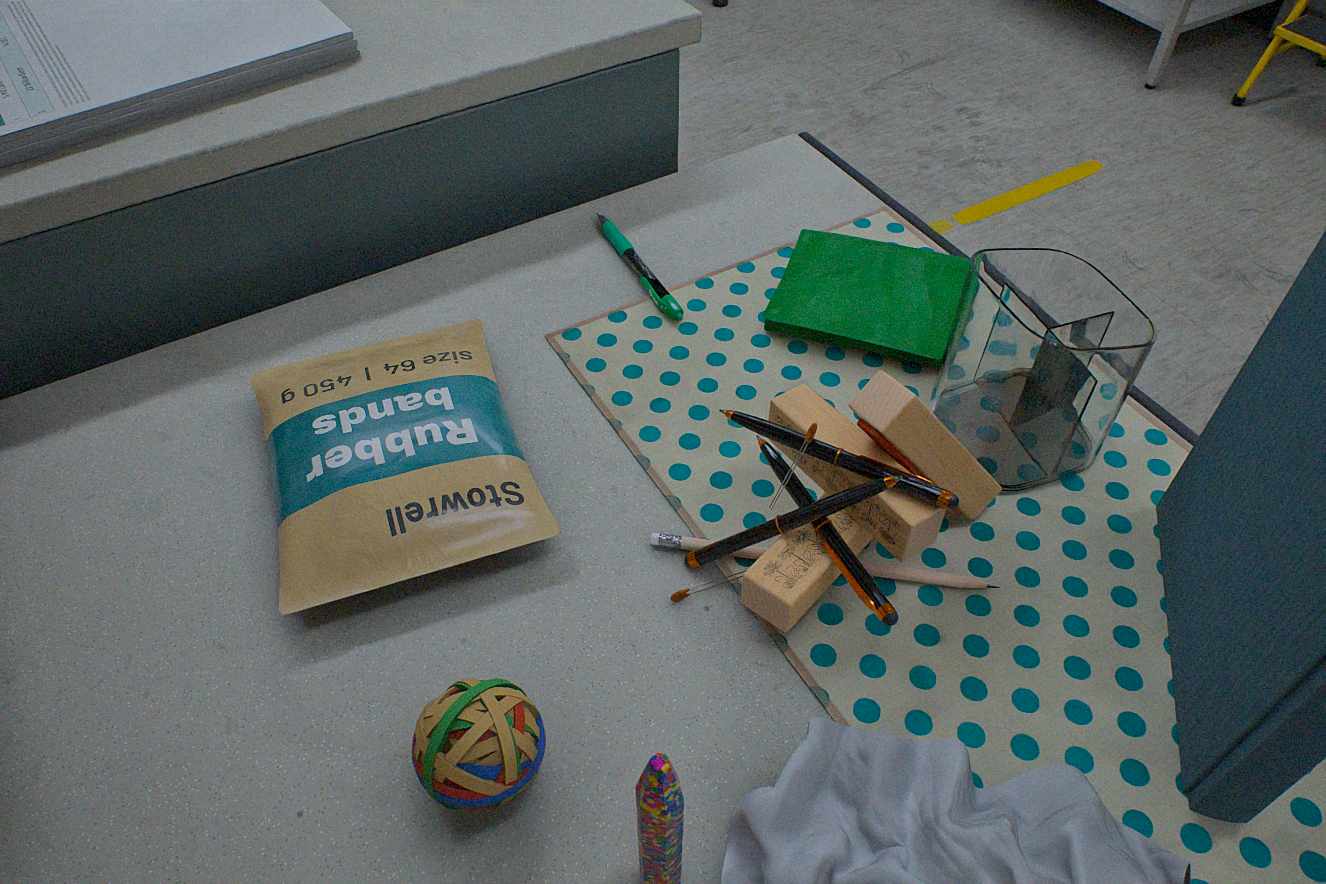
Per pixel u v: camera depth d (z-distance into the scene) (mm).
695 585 529
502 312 681
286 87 673
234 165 637
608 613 518
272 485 578
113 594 528
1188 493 514
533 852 435
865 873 394
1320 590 363
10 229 592
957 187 2261
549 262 718
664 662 498
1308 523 382
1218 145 2375
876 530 497
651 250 726
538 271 711
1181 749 460
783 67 2645
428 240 753
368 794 453
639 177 819
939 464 508
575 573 535
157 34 688
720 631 510
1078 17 2836
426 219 740
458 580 532
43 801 452
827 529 495
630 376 635
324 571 507
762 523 508
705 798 451
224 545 549
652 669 496
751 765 462
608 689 488
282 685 491
